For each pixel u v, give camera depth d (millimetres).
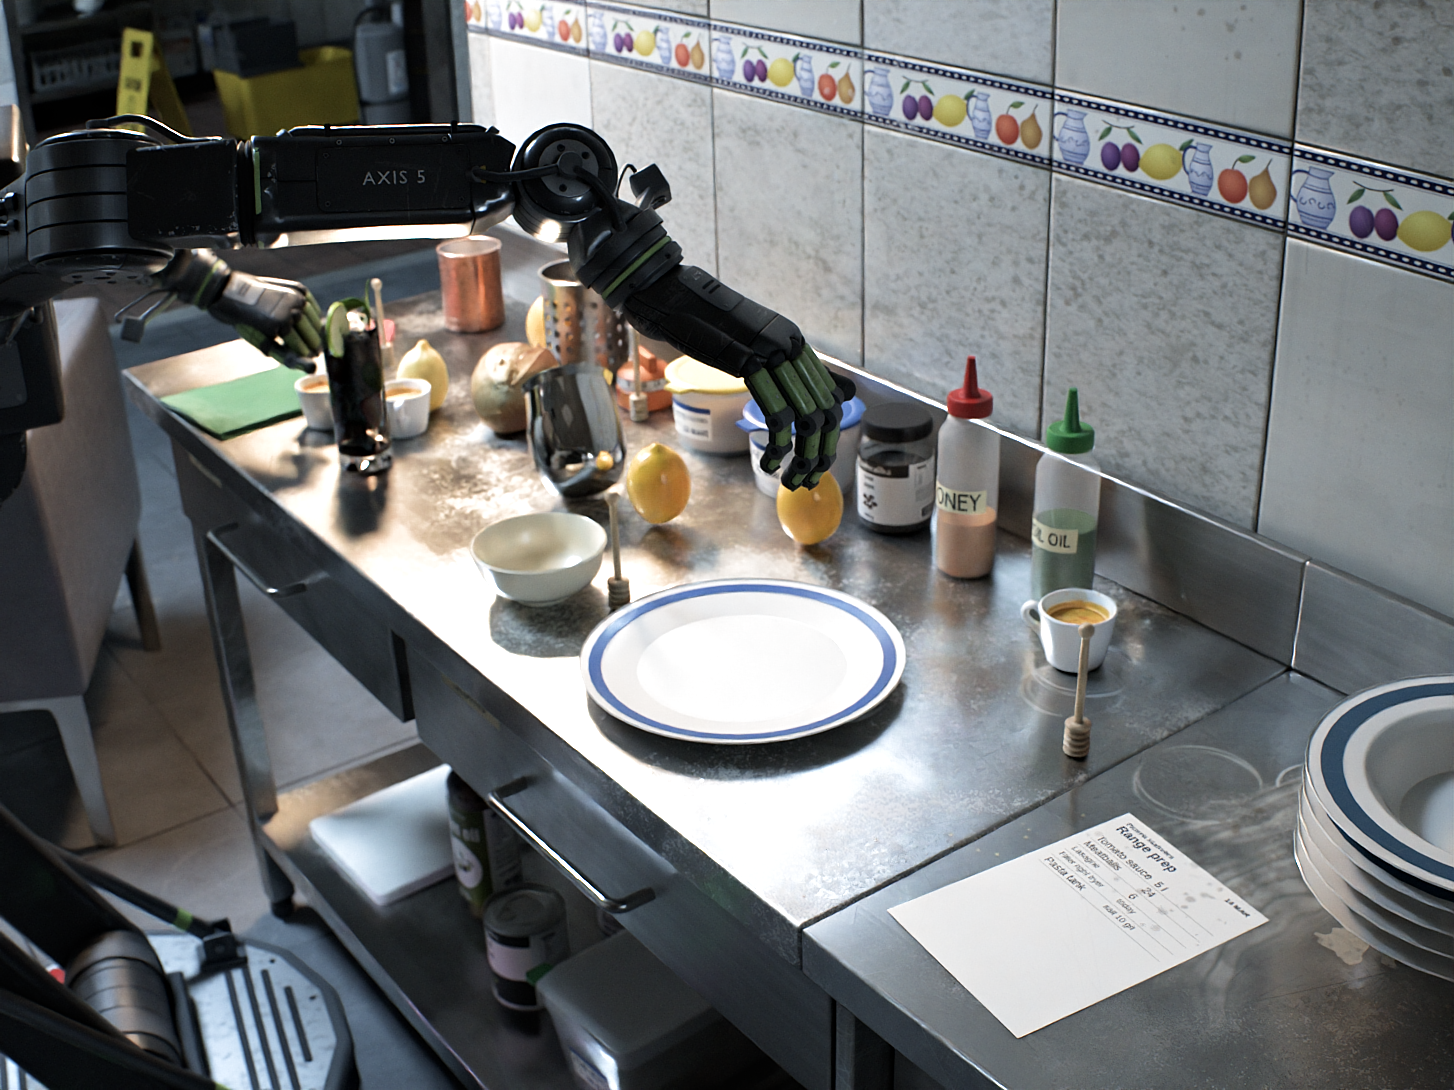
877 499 1623
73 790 2828
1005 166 1534
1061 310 1531
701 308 1063
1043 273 1536
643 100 1979
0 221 1069
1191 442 1449
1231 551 1412
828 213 1762
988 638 1456
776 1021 1247
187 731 2996
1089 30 1403
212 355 2168
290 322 1823
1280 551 1369
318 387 1941
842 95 1689
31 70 7784
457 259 2160
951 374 1680
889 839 1203
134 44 6800
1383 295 1245
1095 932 1100
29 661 2496
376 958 2143
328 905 2242
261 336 1826
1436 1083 956
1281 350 1341
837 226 1757
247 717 2356
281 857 2361
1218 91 1314
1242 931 1093
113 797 2809
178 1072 1706
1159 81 1360
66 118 8125
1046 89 1464
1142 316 1453
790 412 1058
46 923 1888
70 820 2748
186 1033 1871
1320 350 1309
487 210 1045
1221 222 1352
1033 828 1209
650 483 1622
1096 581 1543
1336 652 1348
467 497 1745
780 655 1428
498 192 1047
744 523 1672
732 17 1795
